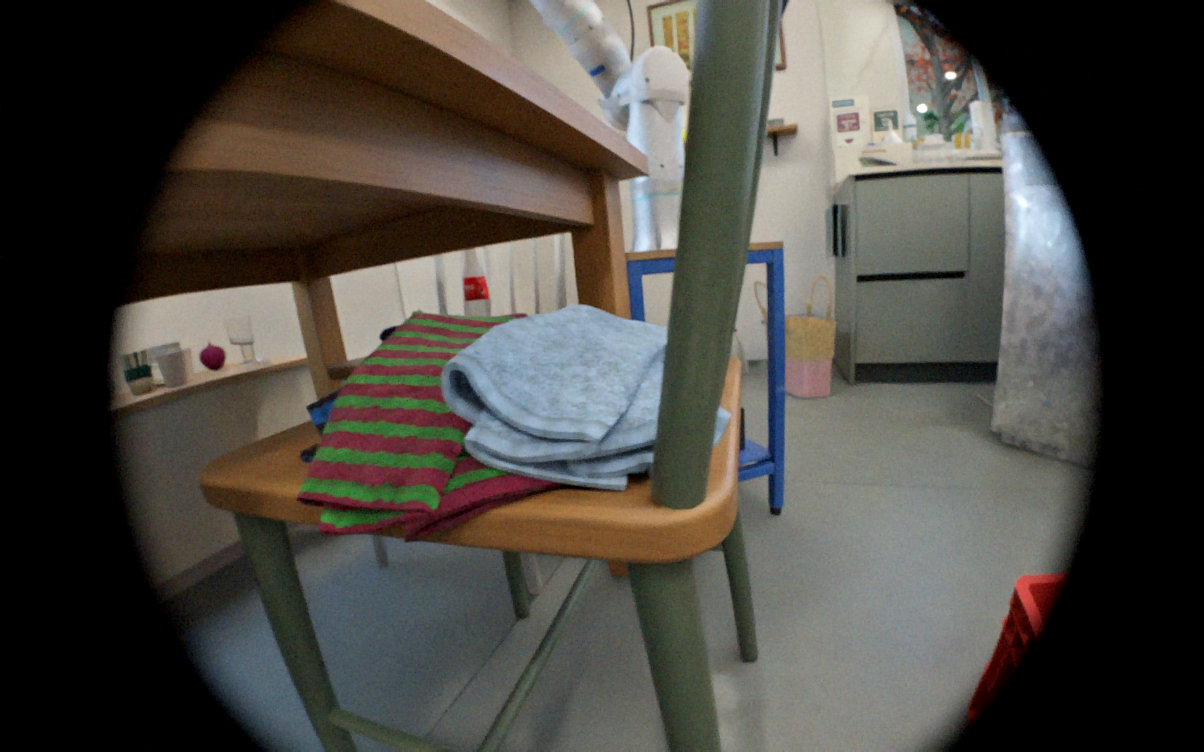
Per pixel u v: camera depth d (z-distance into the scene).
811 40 2.046
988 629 0.560
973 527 0.808
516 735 0.520
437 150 0.348
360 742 0.507
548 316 0.300
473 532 0.207
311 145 0.244
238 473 0.273
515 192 0.458
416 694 0.589
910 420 1.410
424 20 0.243
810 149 2.212
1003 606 0.593
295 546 1.014
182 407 0.845
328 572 0.902
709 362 0.163
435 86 0.310
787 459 1.239
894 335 1.766
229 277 0.792
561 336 0.271
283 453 0.308
